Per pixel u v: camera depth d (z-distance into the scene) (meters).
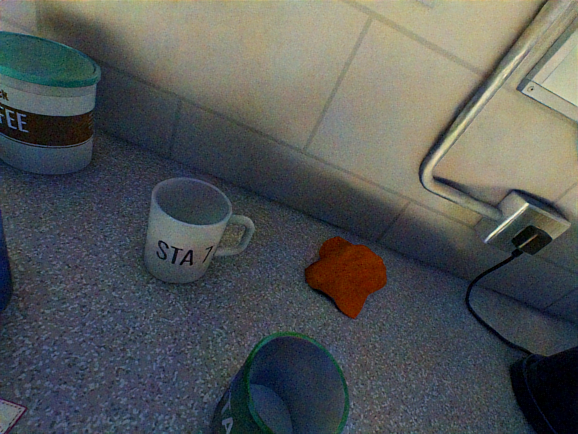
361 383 0.343
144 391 0.255
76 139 0.378
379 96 0.431
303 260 0.459
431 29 0.379
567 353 0.417
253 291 0.378
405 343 0.416
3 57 0.308
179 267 0.321
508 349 0.498
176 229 0.286
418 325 0.454
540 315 0.626
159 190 0.311
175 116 0.478
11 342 0.244
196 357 0.292
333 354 0.357
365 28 0.386
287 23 0.391
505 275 0.604
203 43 0.414
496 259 0.583
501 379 0.439
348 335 0.387
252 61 0.421
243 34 0.403
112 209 0.385
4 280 0.243
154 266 0.326
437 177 0.495
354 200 0.536
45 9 0.408
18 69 0.300
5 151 0.360
